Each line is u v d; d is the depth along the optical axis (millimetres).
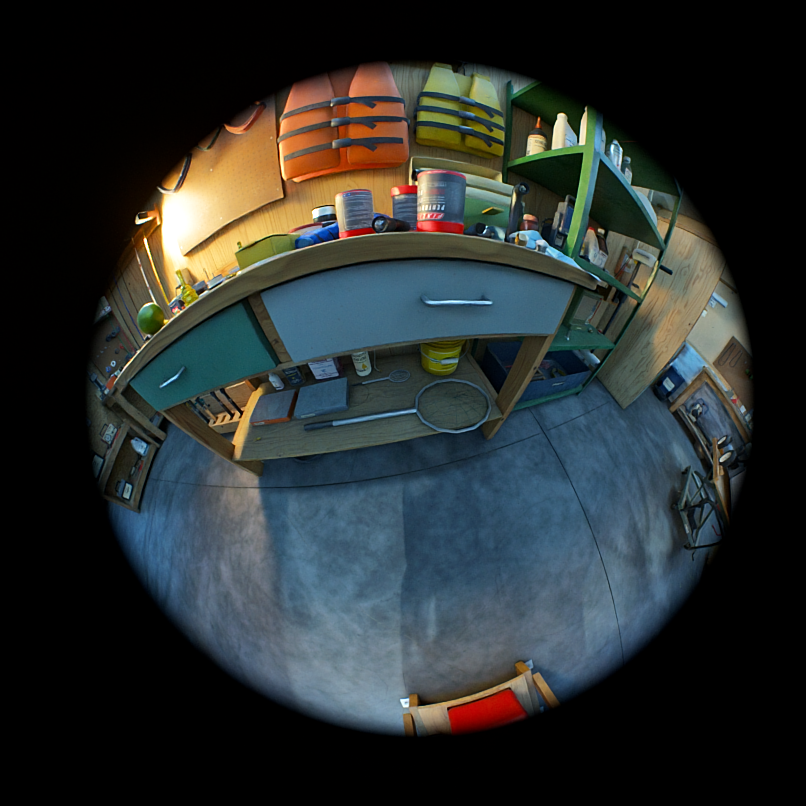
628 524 474
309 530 613
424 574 528
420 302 280
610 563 373
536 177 313
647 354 736
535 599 385
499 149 233
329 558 542
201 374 222
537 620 307
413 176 193
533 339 490
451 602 437
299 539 574
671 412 974
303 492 732
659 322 551
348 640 285
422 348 851
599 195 207
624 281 746
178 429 832
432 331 332
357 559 557
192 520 420
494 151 245
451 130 183
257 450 604
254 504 635
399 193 188
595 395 1186
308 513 667
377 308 271
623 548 394
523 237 211
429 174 121
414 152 284
